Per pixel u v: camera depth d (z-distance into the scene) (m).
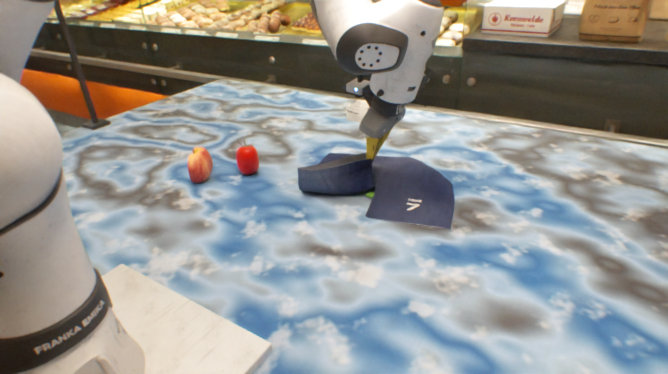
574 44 1.294
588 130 1.276
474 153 1.059
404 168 0.969
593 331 0.568
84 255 0.441
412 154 1.068
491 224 0.791
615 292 0.628
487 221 0.800
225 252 0.748
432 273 0.680
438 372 0.523
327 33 0.678
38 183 0.306
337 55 0.650
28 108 0.295
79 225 0.842
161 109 1.457
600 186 0.896
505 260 0.701
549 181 0.923
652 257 0.693
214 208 0.879
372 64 0.653
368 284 0.664
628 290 0.631
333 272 0.691
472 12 2.046
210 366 0.526
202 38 2.116
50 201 0.342
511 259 0.702
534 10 1.388
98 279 0.466
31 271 0.379
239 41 1.999
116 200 0.923
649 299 0.614
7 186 0.287
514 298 0.626
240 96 1.552
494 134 1.158
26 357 0.402
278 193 0.923
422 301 0.628
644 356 0.531
